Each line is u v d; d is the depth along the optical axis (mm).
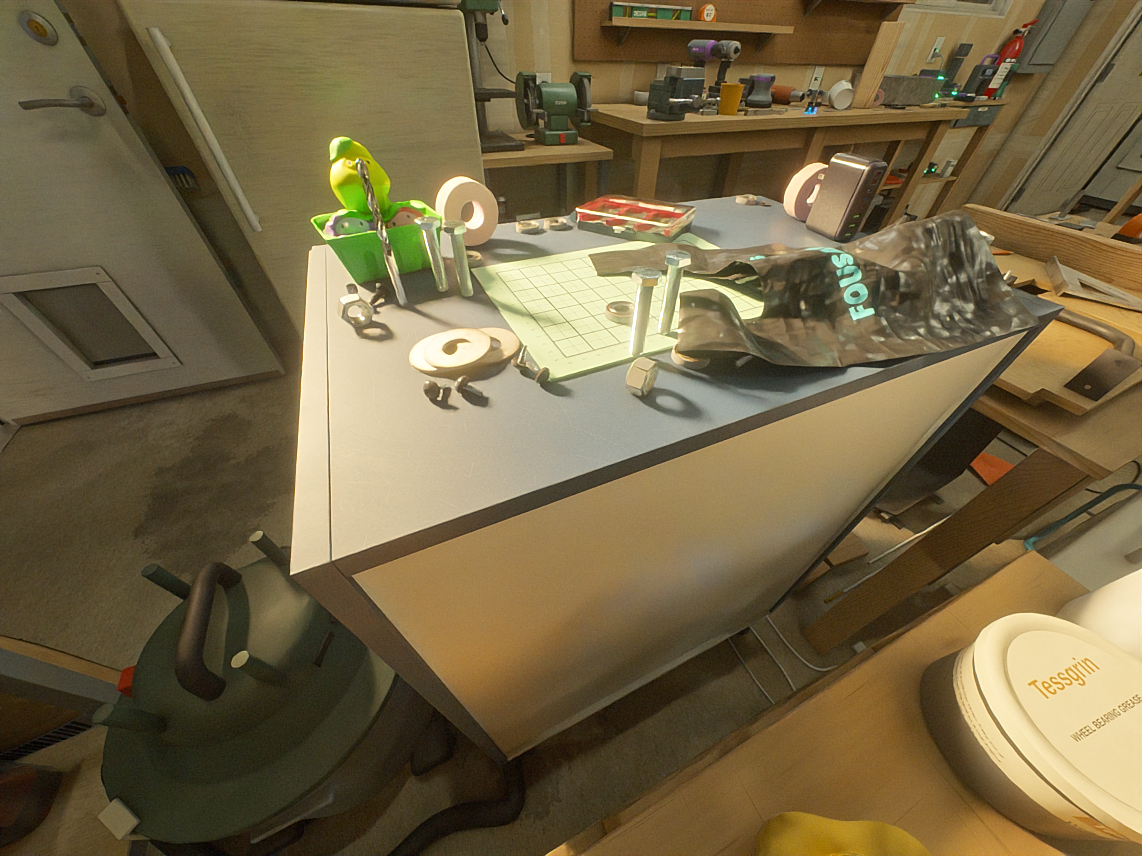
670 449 255
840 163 488
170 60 817
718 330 297
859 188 476
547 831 771
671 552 417
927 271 360
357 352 317
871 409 392
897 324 345
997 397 568
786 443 358
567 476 230
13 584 1092
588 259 457
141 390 1584
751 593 754
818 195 523
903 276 343
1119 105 3093
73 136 1110
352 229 379
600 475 240
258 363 1687
